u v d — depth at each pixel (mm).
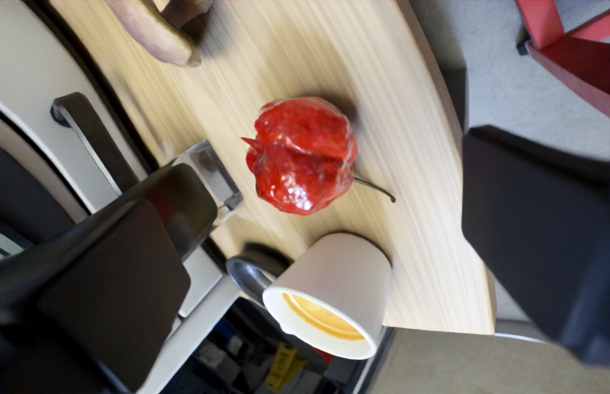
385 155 111
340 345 142
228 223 219
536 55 427
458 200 104
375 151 112
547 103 579
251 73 120
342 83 102
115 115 208
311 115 87
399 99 94
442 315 152
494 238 51
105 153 162
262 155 99
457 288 132
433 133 94
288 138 86
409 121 97
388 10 76
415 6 619
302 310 156
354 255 132
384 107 99
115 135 196
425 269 136
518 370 907
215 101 143
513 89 607
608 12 354
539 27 383
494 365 960
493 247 52
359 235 147
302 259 137
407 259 139
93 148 155
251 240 215
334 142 89
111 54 171
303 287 115
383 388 1134
